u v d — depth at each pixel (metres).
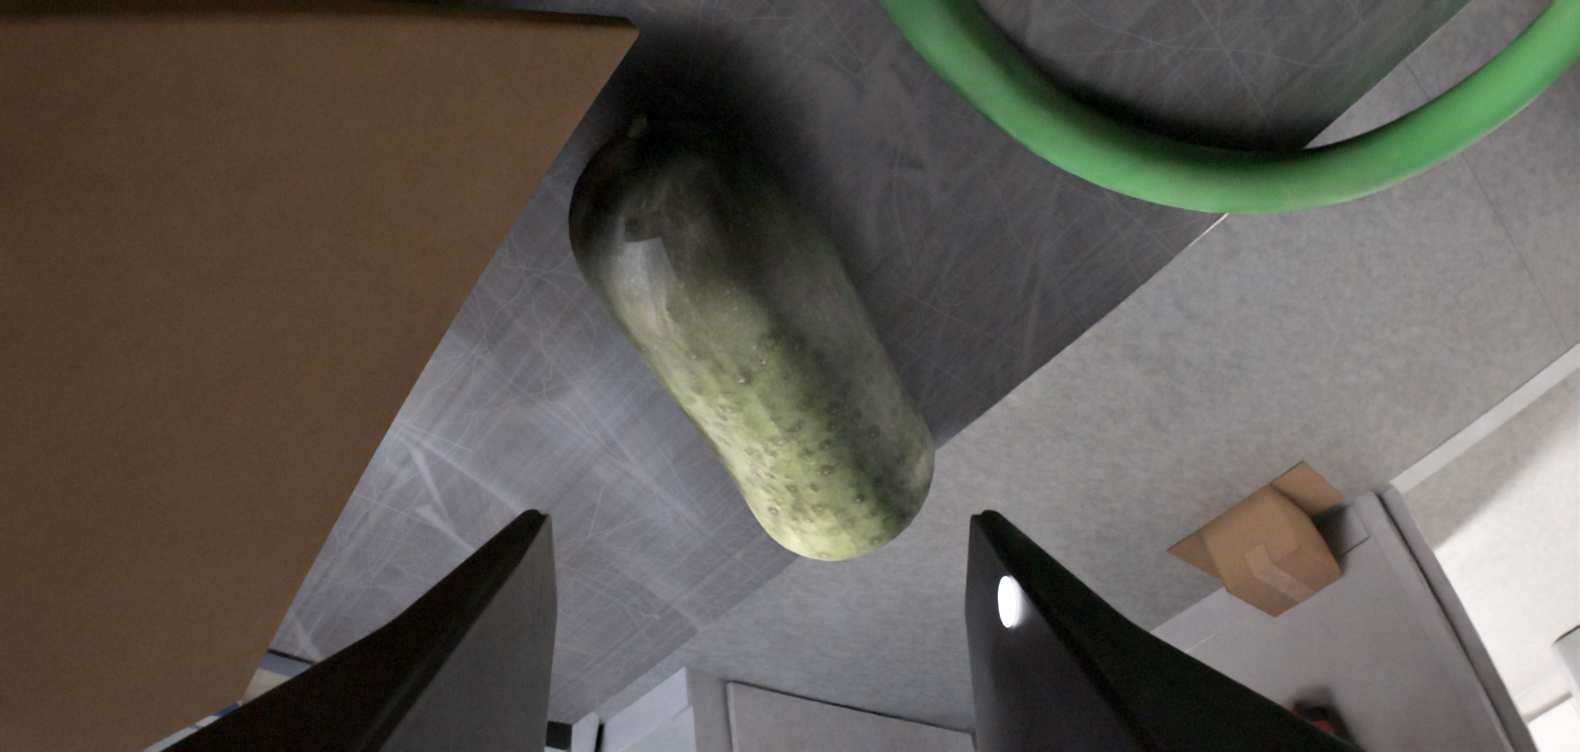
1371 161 0.237
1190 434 1.813
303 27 0.092
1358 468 2.010
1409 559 1.955
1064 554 2.064
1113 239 0.266
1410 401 1.855
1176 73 0.228
